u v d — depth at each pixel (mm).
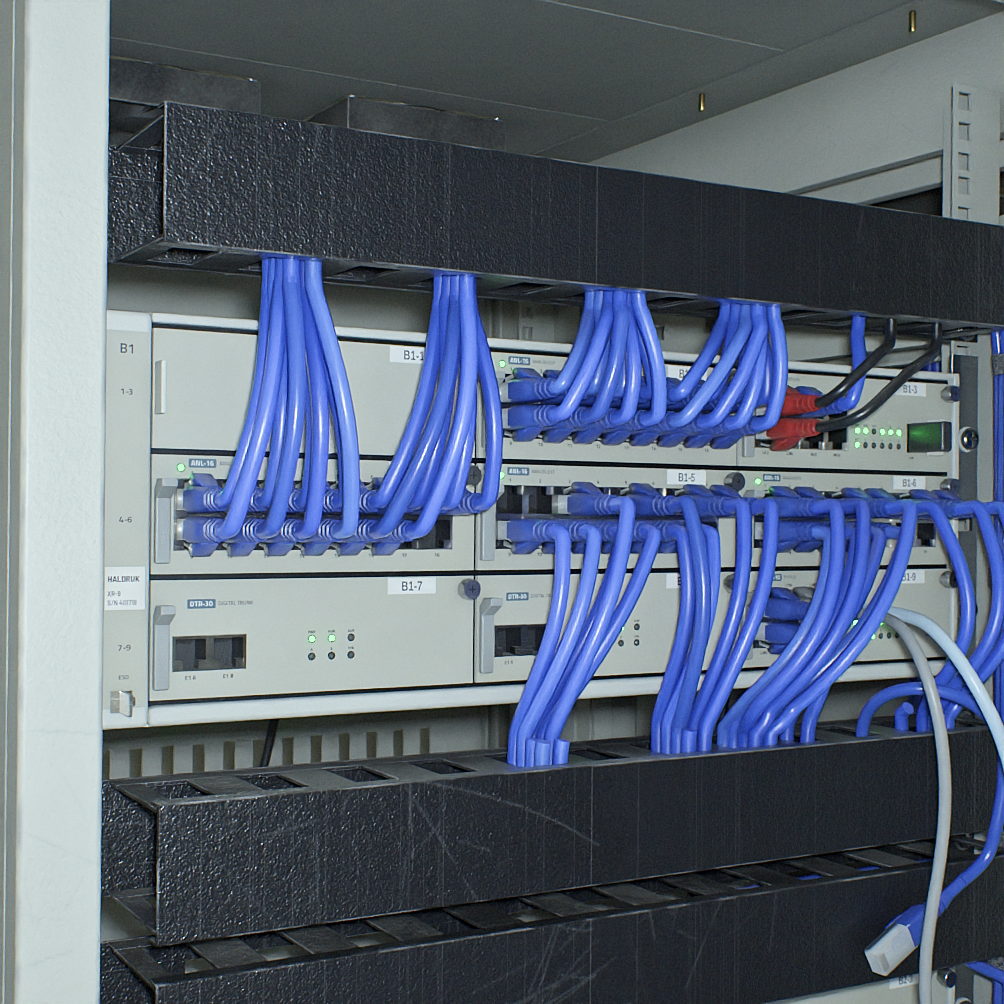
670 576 678
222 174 509
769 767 629
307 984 525
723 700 623
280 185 519
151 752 1114
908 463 752
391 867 541
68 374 420
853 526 693
